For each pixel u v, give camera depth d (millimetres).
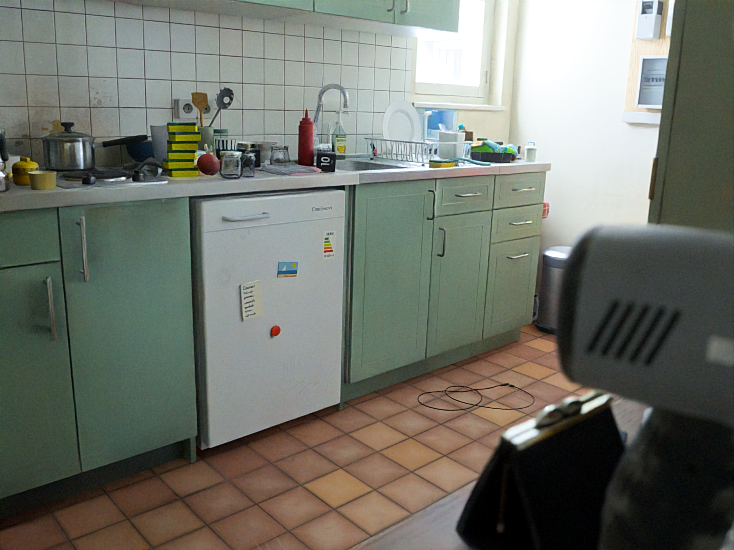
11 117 2019
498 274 2968
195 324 2017
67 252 1669
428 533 417
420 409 2516
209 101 2421
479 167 2689
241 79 2535
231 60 2489
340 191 2224
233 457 2127
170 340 1922
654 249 226
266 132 2662
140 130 2309
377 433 2319
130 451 1906
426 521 430
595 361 235
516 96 3683
